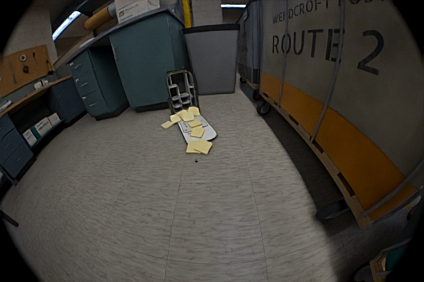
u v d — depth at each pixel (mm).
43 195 325
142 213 379
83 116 1631
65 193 391
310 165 481
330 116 262
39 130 782
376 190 106
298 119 435
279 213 345
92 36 948
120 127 975
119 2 501
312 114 345
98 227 299
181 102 898
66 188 421
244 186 457
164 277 203
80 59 687
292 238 265
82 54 662
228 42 984
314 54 263
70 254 158
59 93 1019
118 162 610
